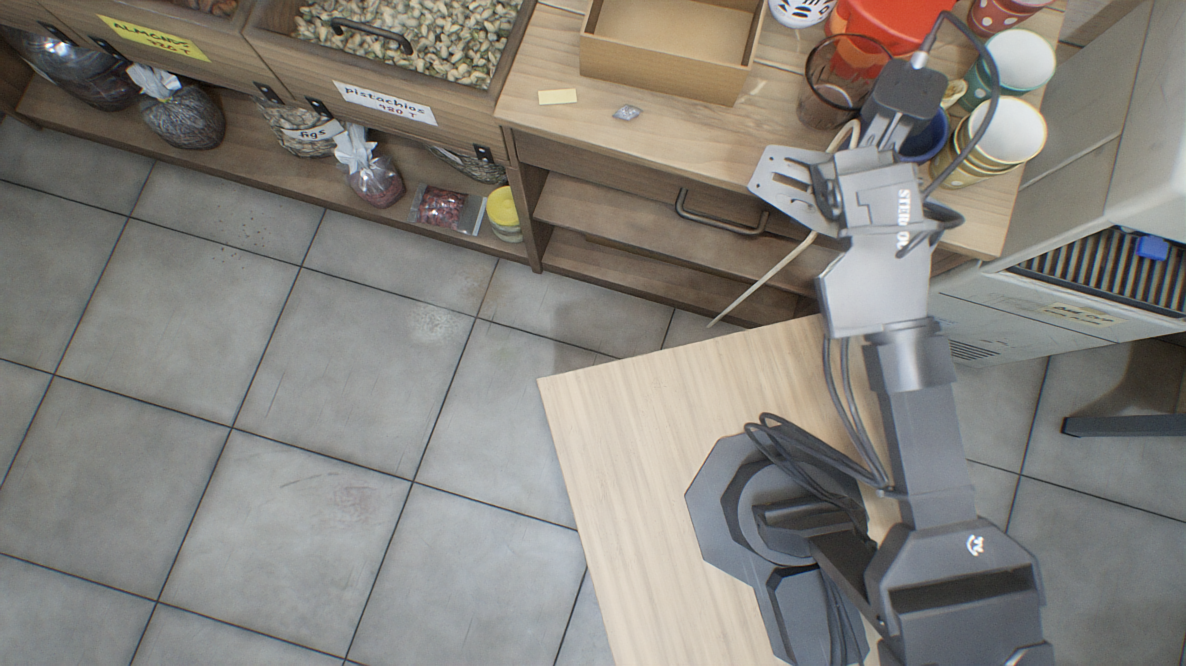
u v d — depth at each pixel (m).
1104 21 1.051
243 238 1.683
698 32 0.840
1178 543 1.597
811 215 0.598
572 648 1.547
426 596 1.560
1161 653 1.559
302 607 1.554
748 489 0.848
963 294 1.187
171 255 1.675
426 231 1.632
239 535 1.576
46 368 1.630
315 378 1.633
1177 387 1.653
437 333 1.653
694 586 0.909
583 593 1.565
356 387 1.631
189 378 1.630
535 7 0.849
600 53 0.778
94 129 1.627
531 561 1.575
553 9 0.848
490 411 1.626
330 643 1.542
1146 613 1.572
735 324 1.654
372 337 1.650
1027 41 0.770
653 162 0.826
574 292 1.672
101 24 0.939
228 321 1.652
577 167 0.939
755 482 0.850
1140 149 0.796
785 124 0.829
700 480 0.921
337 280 1.670
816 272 1.256
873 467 0.514
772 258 1.259
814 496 0.833
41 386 1.623
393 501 1.591
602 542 0.916
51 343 1.639
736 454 0.927
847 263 0.478
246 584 1.560
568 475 0.929
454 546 1.578
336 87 0.919
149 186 1.701
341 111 0.999
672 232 1.265
